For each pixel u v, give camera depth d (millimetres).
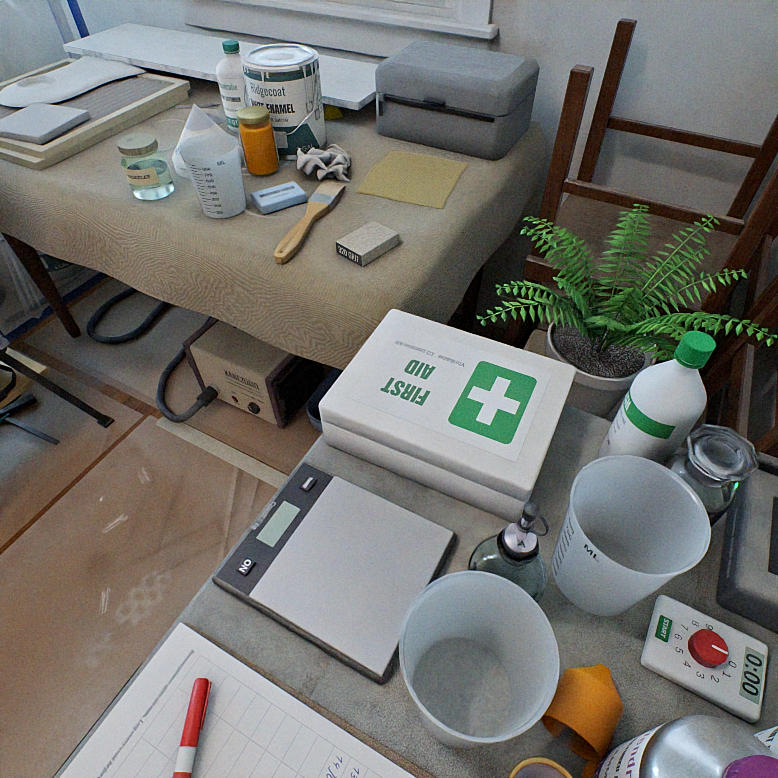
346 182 1165
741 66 1152
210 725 445
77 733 1124
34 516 1470
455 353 646
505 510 565
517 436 562
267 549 544
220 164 980
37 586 1337
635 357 983
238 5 1614
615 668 480
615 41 1159
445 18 1363
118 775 422
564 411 681
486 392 603
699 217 988
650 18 1173
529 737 445
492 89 1124
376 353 647
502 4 1293
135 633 1261
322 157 1171
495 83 1128
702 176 1333
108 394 1770
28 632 1263
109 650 1236
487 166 1211
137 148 1036
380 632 484
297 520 566
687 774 302
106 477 1552
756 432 1177
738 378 967
